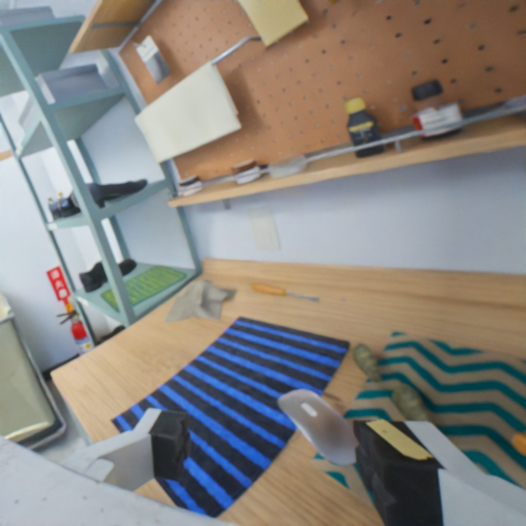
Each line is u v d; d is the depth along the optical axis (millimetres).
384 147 180
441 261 153
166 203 828
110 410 393
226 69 418
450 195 136
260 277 500
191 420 281
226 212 591
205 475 192
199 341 444
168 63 558
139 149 857
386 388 133
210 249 690
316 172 269
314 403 172
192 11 417
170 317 585
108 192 726
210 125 463
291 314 338
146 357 492
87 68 784
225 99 407
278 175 347
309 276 366
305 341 267
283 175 337
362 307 235
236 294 508
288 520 106
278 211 434
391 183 204
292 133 337
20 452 53
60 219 1017
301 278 386
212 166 568
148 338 555
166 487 204
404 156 148
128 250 1161
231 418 244
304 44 251
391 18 135
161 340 521
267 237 475
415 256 185
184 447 55
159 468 52
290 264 412
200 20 412
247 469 170
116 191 734
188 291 630
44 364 1688
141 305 728
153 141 658
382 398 129
